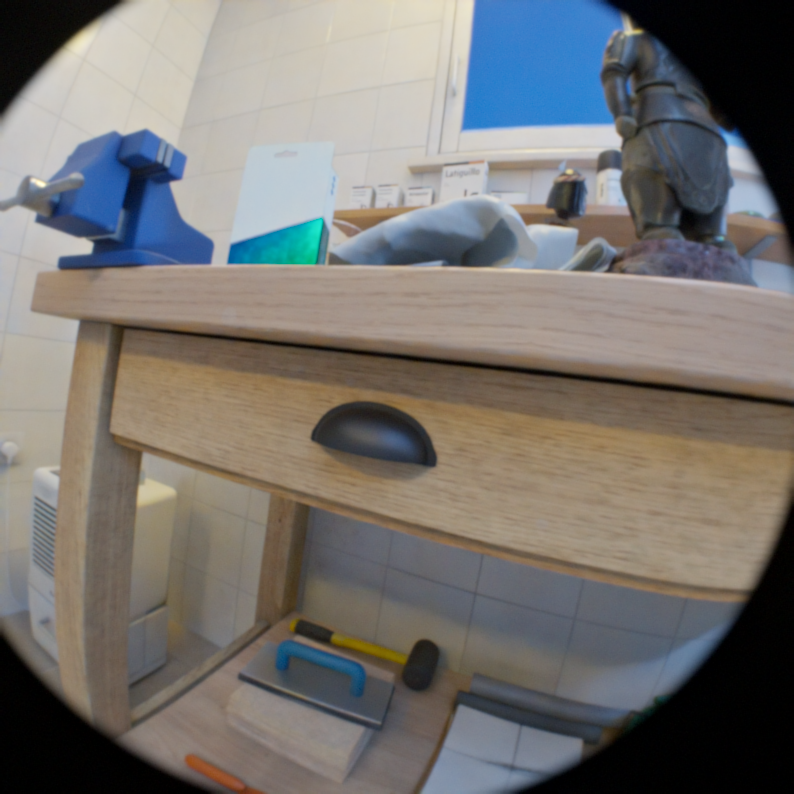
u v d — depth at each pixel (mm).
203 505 1072
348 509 313
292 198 356
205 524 1064
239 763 450
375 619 855
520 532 250
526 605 738
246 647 758
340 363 311
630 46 268
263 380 338
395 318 236
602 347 192
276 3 1155
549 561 253
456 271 224
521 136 824
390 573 852
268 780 429
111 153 322
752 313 164
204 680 607
